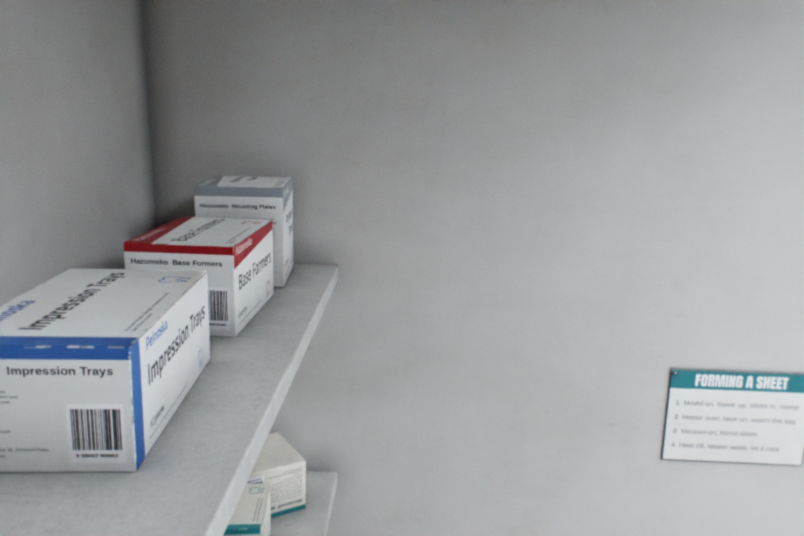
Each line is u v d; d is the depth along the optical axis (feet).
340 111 3.465
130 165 3.282
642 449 3.815
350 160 3.515
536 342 3.699
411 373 3.753
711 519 3.893
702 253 3.576
